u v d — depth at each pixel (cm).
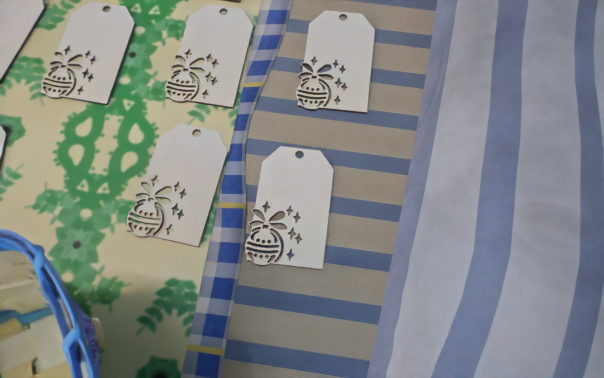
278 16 44.8
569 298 27.4
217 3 45.1
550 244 28.2
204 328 36.9
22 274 31.9
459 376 27.7
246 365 36.1
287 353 36.4
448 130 32.9
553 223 28.6
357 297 37.5
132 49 43.8
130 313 37.1
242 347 36.5
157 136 41.3
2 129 41.3
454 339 28.2
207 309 37.3
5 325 36.0
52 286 26.9
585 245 28.1
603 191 29.1
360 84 42.4
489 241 28.9
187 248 38.5
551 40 32.7
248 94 42.5
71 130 41.6
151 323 36.9
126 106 42.2
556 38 32.8
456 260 29.3
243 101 42.3
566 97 31.3
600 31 33.1
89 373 25.6
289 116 42.0
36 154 41.0
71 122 41.8
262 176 40.0
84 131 41.5
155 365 36.0
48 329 36.4
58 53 43.6
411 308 30.4
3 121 41.9
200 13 44.5
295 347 36.5
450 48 36.1
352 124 41.7
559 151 29.9
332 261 38.3
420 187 34.0
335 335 36.7
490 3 34.6
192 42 43.6
